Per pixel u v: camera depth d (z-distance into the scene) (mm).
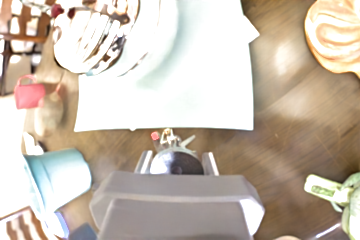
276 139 240
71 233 407
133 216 103
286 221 243
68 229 661
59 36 196
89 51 186
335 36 151
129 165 383
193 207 111
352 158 185
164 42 242
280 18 209
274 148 243
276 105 234
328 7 141
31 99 512
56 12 166
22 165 400
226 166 282
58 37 198
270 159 247
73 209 576
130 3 176
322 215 212
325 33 156
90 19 170
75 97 450
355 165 183
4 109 1290
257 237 269
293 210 236
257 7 221
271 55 226
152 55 243
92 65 204
